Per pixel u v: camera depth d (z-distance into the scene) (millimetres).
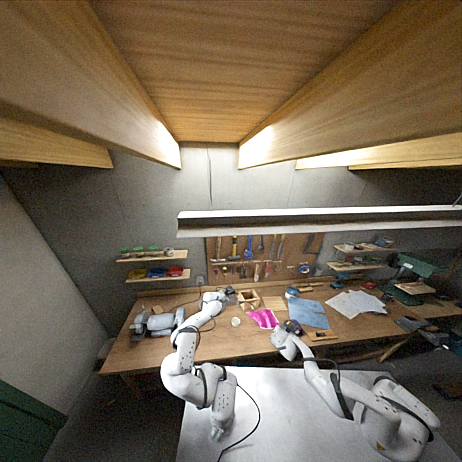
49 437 1080
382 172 1180
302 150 378
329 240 1458
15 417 904
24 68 112
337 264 1498
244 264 1449
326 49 256
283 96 407
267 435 715
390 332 1163
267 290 1590
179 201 1108
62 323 1228
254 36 232
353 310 1352
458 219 597
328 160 801
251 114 526
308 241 1355
